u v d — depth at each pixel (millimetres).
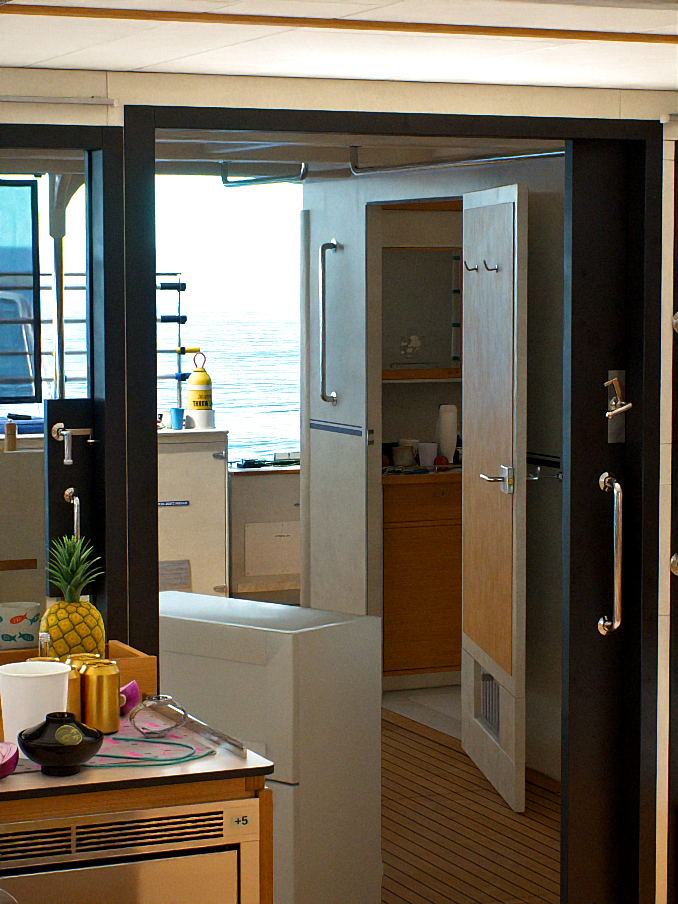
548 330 7278
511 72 4155
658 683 4680
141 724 3769
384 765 7567
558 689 7300
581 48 3704
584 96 4507
